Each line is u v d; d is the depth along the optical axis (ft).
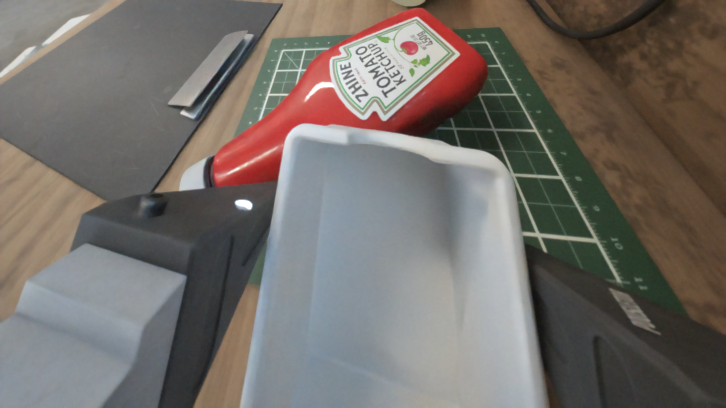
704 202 0.385
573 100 0.538
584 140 0.477
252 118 0.636
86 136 0.690
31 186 0.613
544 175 0.438
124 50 0.984
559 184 0.425
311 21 0.924
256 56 0.830
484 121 0.527
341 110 0.463
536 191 0.424
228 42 0.840
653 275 0.334
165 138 0.639
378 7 0.916
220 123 0.654
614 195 0.410
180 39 0.973
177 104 0.673
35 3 9.261
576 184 0.421
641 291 0.326
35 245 0.509
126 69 0.889
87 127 0.714
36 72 0.977
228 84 0.756
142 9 1.236
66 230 0.521
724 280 0.328
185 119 0.674
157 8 1.215
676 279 0.335
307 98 0.505
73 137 0.696
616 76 0.541
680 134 0.423
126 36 1.064
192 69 0.825
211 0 1.177
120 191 0.554
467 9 0.821
